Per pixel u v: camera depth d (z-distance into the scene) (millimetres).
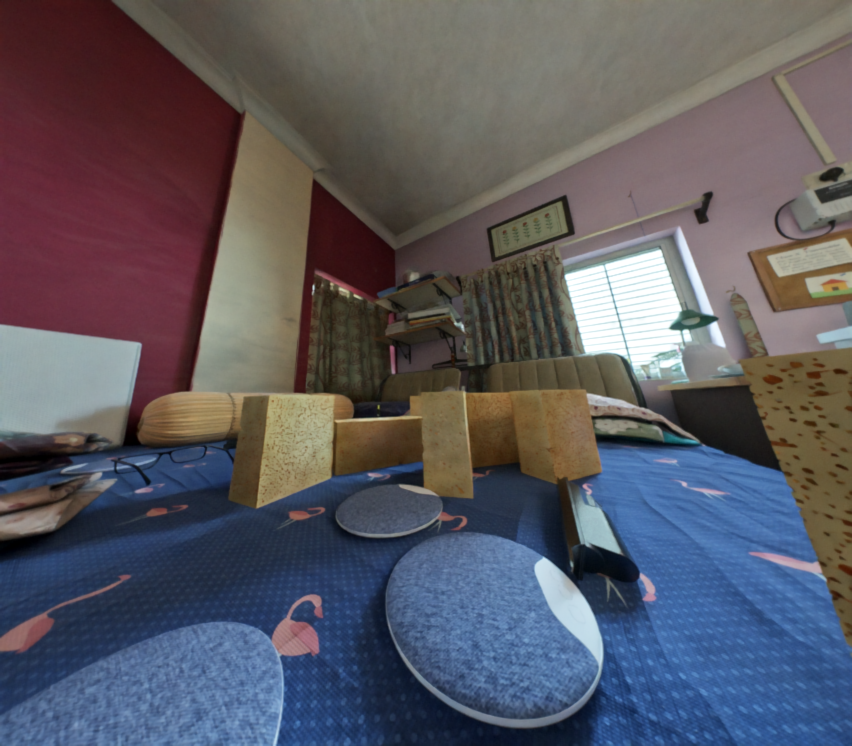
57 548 196
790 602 129
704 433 867
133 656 100
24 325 649
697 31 1063
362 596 140
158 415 634
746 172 1135
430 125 1402
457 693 86
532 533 201
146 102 946
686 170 1261
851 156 975
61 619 130
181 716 80
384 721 85
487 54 1118
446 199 1922
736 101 1200
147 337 843
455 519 228
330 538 201
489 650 99
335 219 1766
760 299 1041
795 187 1043
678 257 1278
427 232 2220
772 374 76
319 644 113
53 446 215
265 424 285
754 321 1015
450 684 89
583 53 1122
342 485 328
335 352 1517
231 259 1078
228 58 1111
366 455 401
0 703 93
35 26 746
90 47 840
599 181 1487
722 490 276
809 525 69
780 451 74
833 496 66
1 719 81
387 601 127
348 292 1817
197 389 903
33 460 233
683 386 876
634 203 1364
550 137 1482
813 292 960
